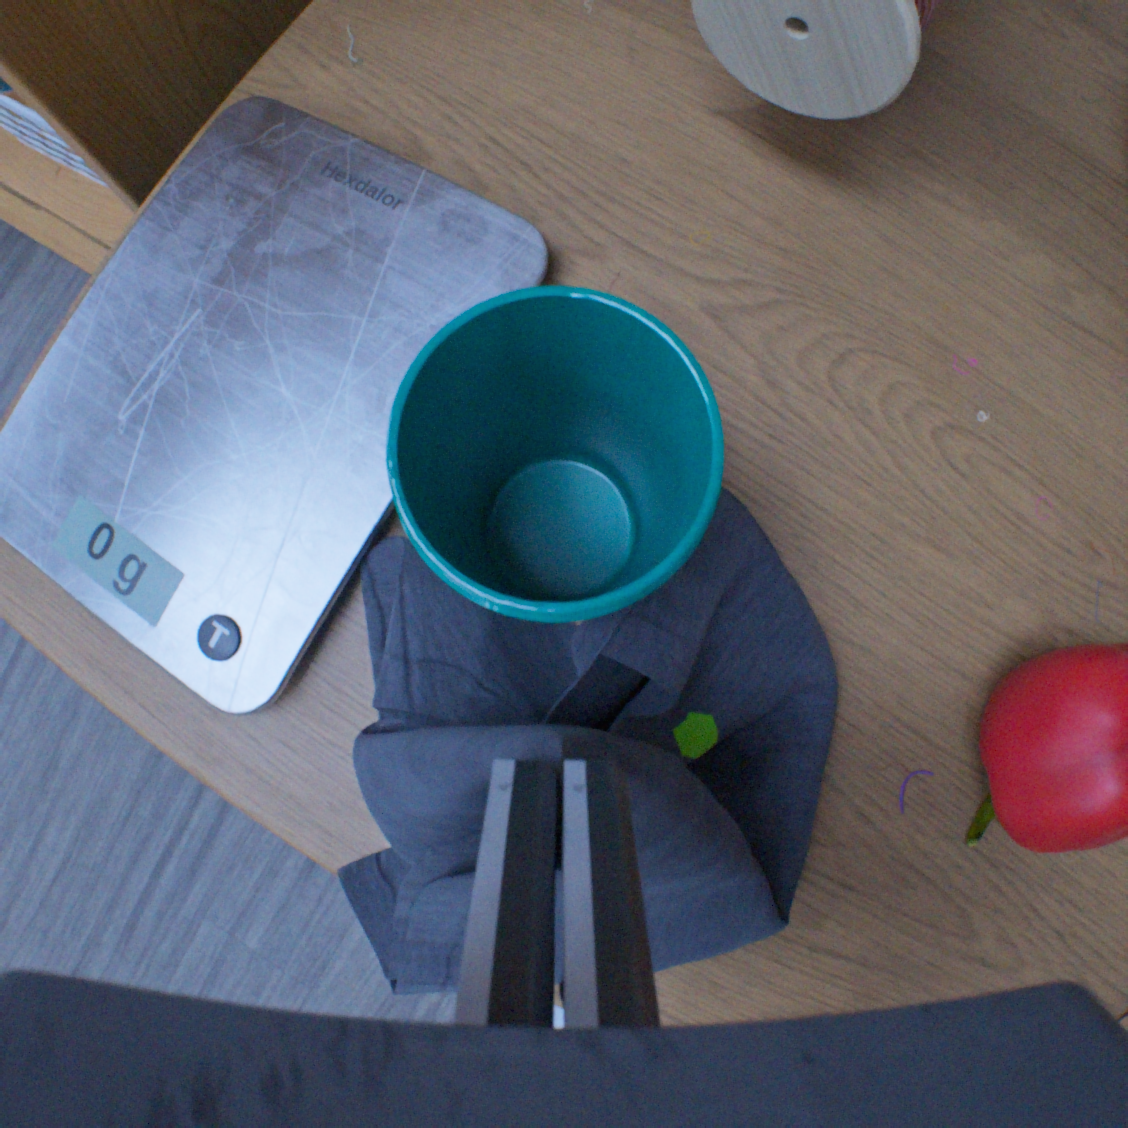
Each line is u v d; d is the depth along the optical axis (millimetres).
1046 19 344
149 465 292
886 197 329
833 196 328
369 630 296
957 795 302
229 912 1002
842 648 308
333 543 290
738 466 314
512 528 307
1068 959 295
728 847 247
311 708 301
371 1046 52
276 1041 52
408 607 274
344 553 290
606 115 330
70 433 293
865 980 293
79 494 290
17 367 1078
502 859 93
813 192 328
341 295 300
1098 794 232
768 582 296
